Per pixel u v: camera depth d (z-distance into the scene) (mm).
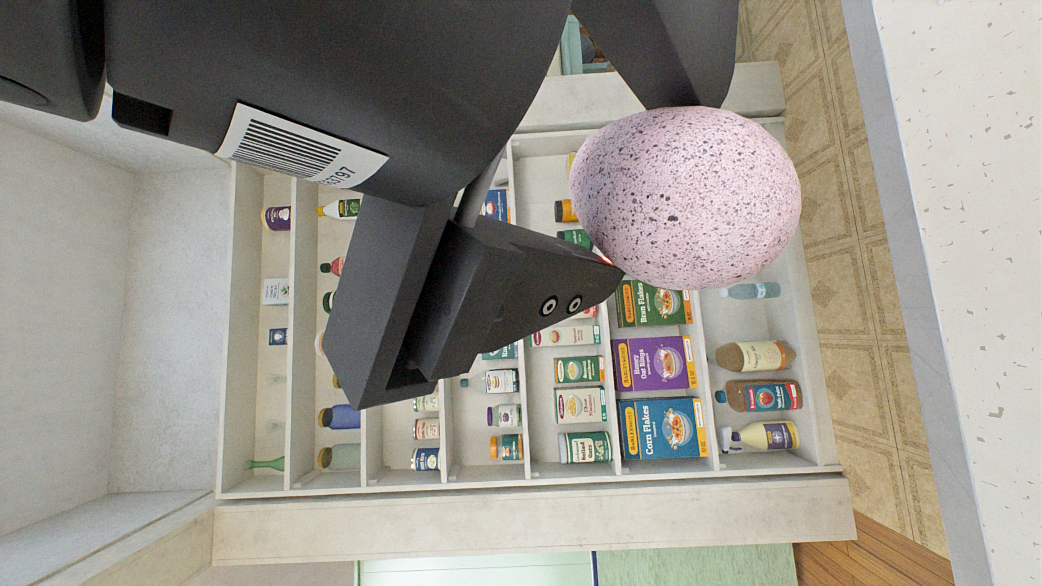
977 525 97
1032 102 82
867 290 992
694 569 1196
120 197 1436
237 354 1249
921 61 104
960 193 97
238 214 1291
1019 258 86
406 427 1296
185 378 1377
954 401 100
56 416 1202
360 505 1119
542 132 1312
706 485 1096
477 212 74
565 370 1207
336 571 2839
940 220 101
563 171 1402
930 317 105
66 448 1223
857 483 1056
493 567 1214
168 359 1389
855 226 1016
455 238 71
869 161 966
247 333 1300
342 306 81
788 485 1090
